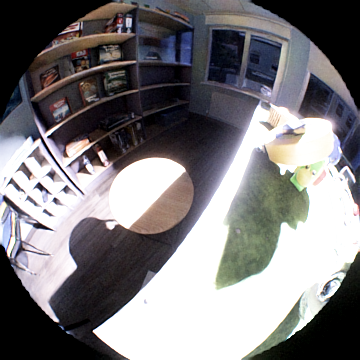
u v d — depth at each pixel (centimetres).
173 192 38.3
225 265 6.3
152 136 160.6
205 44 110.0
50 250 52.0
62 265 48.6
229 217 8.7
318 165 7.3
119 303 44.3
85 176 107.5
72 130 81.2
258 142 17.4
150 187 39.2
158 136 175.3
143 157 148.5
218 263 6.4
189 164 142.4
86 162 95.6
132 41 49.1
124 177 41.5
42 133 37.2
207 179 128.2
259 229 7.9
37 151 49.1
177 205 35.3
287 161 9.6
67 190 95.7
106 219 91.7
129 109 128.4
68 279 41.9
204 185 122.8
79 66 36.9
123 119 108.2
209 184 123.8
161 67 123.2
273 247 6.6
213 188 120.6
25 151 26.7
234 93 163.0
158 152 155.8
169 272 5.9
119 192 37.1
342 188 7.7
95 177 109.6
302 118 103.2
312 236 6.2
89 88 61.0
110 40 36.7
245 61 104.5
